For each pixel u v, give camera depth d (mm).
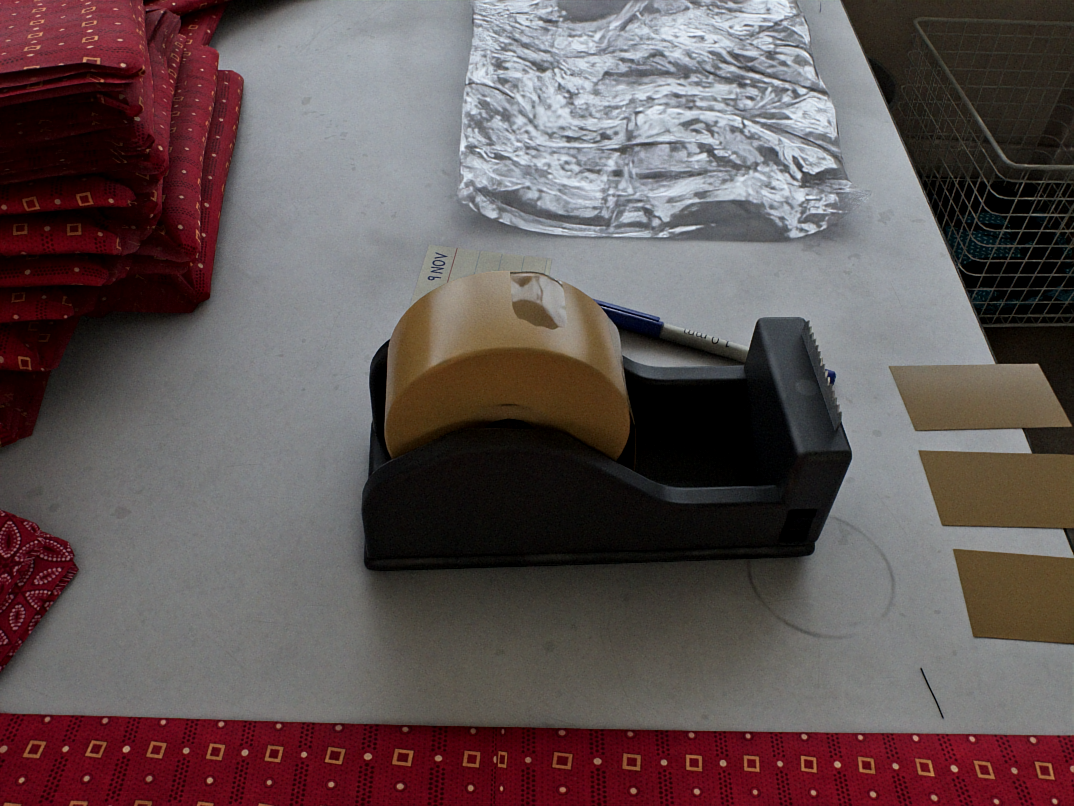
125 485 497
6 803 389
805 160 714
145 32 600
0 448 509
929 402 560
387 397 429
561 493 433
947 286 628
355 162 687
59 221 486
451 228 644
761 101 764
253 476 505
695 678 442
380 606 459
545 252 632
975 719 434
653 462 507
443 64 779
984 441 543
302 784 401
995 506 513
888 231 663
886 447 537
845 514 506
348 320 583
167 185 560
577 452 421
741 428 514
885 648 456
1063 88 2078
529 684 436
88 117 457
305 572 469
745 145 723
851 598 473
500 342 400
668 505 446
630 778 409
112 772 400
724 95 767
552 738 418
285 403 538
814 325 598
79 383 541
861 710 435
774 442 461
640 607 465
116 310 571
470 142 709
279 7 830
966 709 437
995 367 581
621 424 434
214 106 686
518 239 639
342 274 610
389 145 703
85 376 545
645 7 858
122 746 407
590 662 445
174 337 568
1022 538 500
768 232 656
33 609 440
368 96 744
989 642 460
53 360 508
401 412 419
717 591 472
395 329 446
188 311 581
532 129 724
